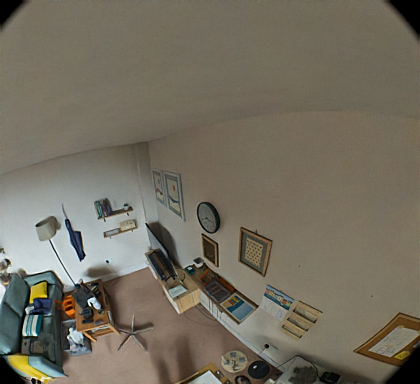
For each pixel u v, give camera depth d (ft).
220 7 0.255
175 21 0.317
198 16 0.301
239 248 3.276
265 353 3.135
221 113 2.118
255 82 0.932
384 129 0.836
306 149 1.778
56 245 5.247
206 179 3.836
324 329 1.609
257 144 2.432
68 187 5.493
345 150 1.333
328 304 1.634
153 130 3.397
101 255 7.001
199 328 4.930
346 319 1.278
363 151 1.137
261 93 1.171
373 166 1.063
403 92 0.283
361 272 1.226
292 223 2.185
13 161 1.779
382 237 1.006
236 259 3.530
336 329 1.391
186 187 4.785
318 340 1.666
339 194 1.506
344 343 1.143
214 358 3.493
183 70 0.740
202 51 0.546
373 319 0.841
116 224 7.394
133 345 3.750
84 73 0.484
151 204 7.978
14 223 3.499
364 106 0.836
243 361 3.196
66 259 5.635
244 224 3.089
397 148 0.747
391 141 0.796
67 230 5.653
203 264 4.938
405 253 0.676
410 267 0.561
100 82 0.647
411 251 0.598
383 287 0.870
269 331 2.904
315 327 1.788
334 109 1.240
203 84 0.993
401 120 0.608
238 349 3.793
